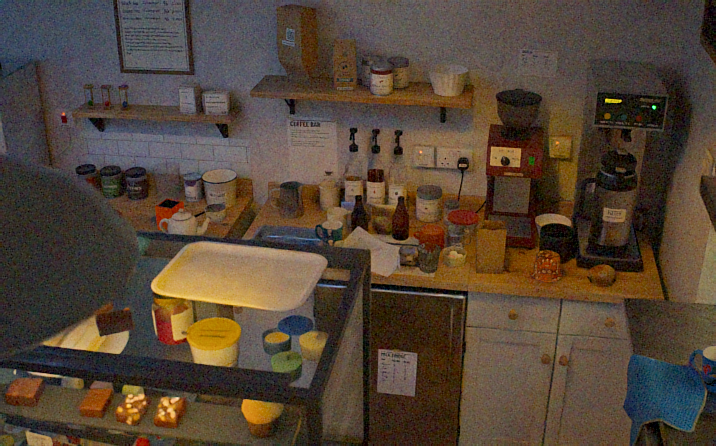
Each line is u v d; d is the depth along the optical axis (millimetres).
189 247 1858
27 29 3631
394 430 3486
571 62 3317
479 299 3176
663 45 3223
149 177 3844
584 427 3370
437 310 3193
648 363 2448
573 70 3330
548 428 3392
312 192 3738
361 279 1802
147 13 3503
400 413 3441
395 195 3575
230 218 3601
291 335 1557
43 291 628
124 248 720
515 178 3421
